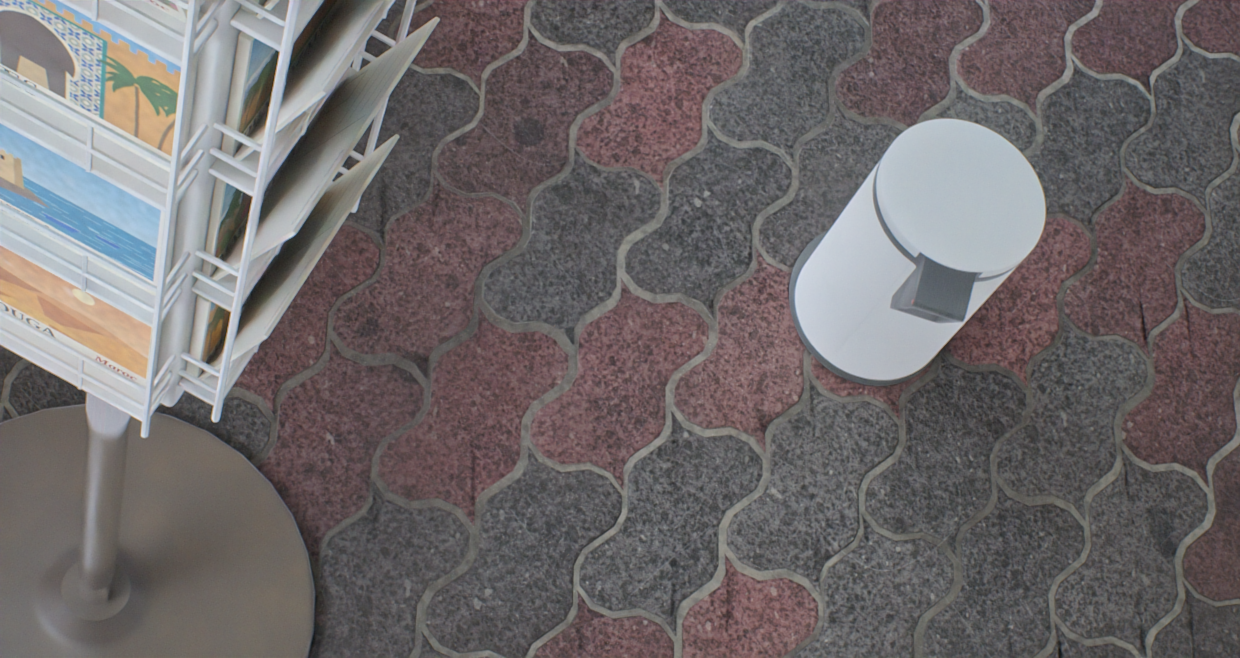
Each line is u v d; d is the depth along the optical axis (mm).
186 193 996
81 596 1866
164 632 1901
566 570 2062
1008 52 2480
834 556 2143
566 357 2165
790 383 2215
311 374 2089
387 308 2139
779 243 2287
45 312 1162
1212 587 2232
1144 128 2483
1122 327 2349
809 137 2360
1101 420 2290
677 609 2075
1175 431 2307
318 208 1243
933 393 2252
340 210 1173
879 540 2160
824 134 2364
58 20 900
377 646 1983
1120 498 2253
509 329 2164
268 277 1229
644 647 2047
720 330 2222
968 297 1993
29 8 902
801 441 2188
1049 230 2383
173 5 834
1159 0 2573
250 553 1964
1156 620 2200
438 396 2110
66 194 1027
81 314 1142
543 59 2315
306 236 1212
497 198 2228
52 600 1874
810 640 2096
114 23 848
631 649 2043
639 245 2242
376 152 1202
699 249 2258
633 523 2102
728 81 2366
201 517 1964
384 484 2057
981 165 2046
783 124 2356
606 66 2332
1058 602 2180
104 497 1629
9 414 1995
